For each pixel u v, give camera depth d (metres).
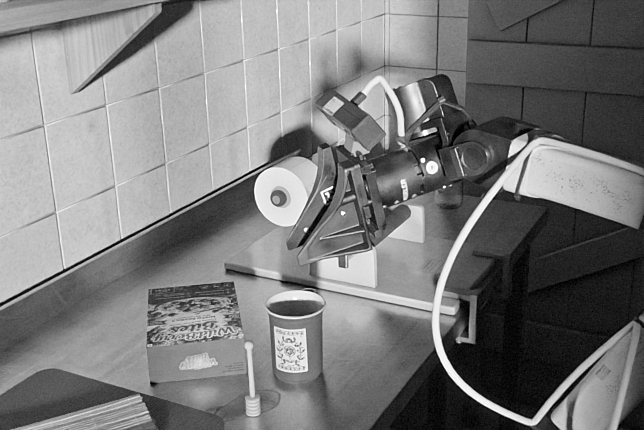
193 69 1.801
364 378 1.282
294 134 2.219
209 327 1.312
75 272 1.521
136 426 1.161
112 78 1.588
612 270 2.482
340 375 1.291
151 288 1.586
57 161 1.496
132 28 1.378
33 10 1.101
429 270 1.593
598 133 2.377
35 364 1.342
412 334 1.403
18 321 1.419
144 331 1.433
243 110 1.992
